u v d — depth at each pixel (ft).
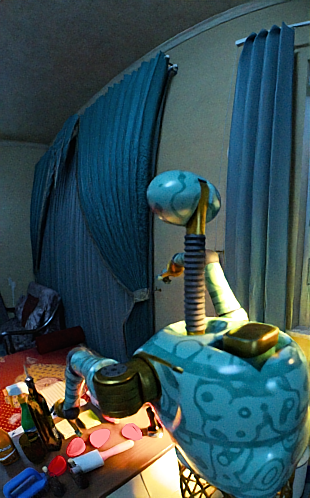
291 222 3.848
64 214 6.849
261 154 3.110
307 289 4.265
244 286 3.596
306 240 4.124
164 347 1.322
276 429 1.233
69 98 5.153
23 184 7.621
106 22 2.512
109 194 4.753
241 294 3.596
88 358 1.357
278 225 3.388
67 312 7.665
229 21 3.473
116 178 4.515
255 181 3.177
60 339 5.913
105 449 1.972
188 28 3.665
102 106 4.685
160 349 1.322
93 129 4.817
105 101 4.555
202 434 1.192
